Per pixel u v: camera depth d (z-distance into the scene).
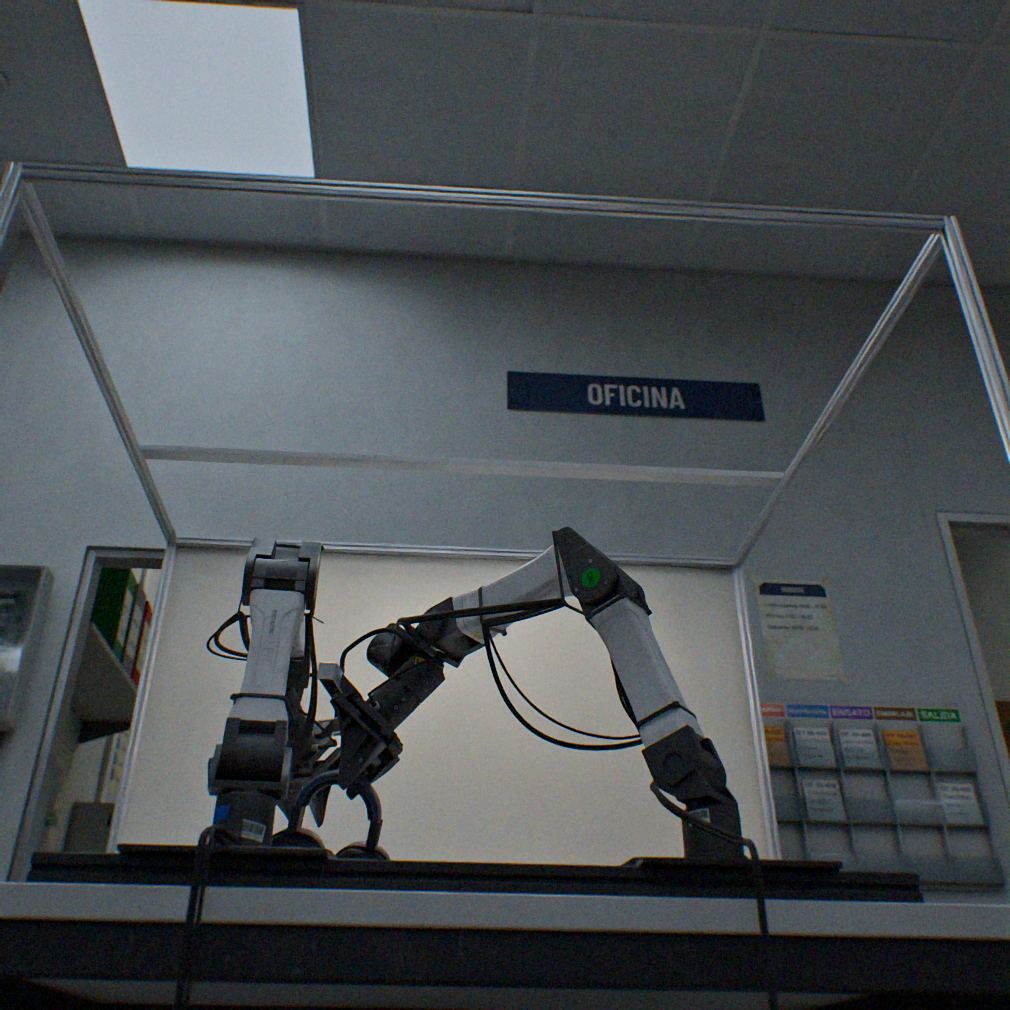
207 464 2.926
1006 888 2.457
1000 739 2.650
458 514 2.895
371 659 1.459
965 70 2.768
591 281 3.392
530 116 2.915
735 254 3.382
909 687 2.711
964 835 2.508
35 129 2.976
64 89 2.856
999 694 4.441
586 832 2.083
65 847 3.710
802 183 3.117
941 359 3.315
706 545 2.896
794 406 3.175
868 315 3.394
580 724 2.200
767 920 0.956
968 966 0.956
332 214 3.248
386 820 2.069
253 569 1.293
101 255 3.310
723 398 3.168
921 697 2.698
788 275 3.459
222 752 1.086
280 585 1.277
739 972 0.941
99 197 3.198
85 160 3.074
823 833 2.488
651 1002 1.668
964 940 0.969
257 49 2.728
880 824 2.507
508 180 3.121
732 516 2.952
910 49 2.715
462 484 2.948
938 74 2.779
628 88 2.830
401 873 0.972
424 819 2.075
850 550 2.918
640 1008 1.785
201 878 0.955
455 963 0.929
